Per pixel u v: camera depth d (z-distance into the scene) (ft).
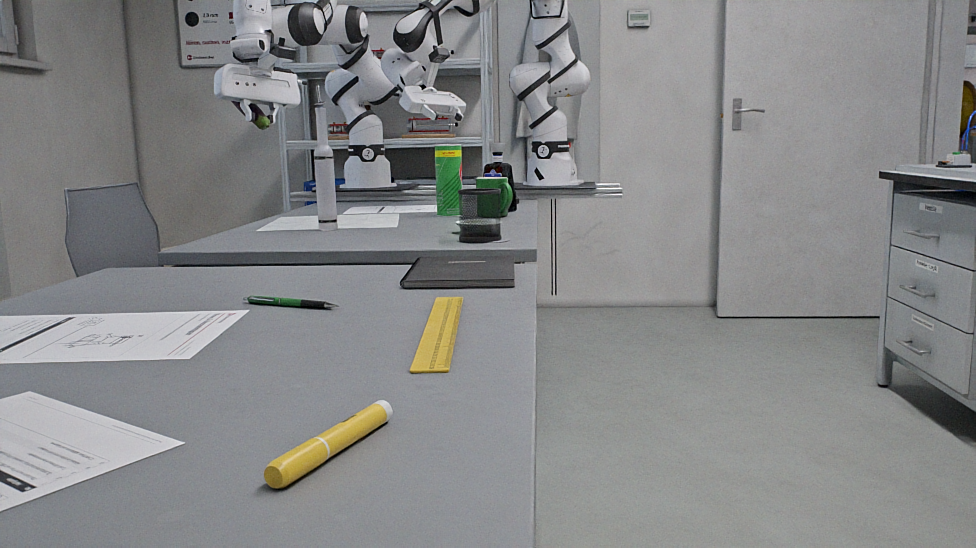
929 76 12.407
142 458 1.679
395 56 7.546
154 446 1.744
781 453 7.619
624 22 13.371
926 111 12.497
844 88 12.393
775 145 12.618
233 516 1.418
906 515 6.348
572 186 8.172
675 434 8.153
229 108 14.015
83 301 3.367
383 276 3.827
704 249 13.924
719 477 7.121
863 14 12.192
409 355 2.439
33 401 2.063
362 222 6.214
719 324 12.730
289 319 2.957
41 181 11.507
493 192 4.901
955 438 7.891
